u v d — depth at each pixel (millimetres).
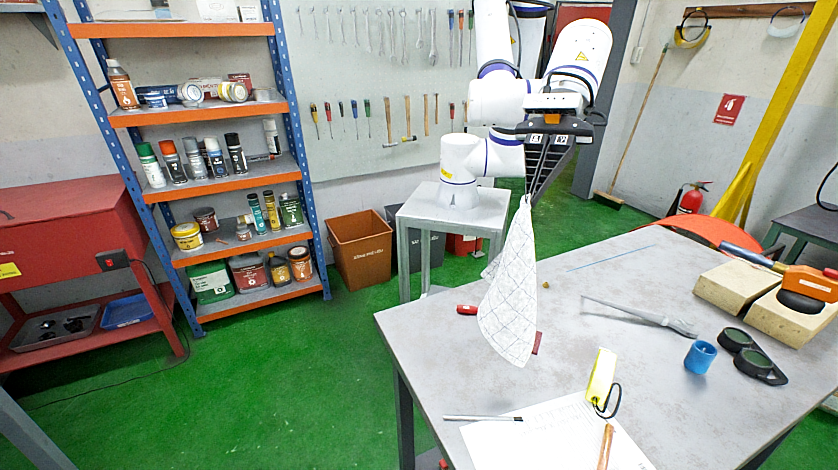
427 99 2334
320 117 2144
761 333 891
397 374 989
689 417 703
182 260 1826
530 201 592
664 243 1260
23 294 1934
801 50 1876
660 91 3025
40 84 1599
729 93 2605
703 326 913
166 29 1400
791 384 765
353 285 2372
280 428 1587
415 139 2408
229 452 1499
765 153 2127
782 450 1490
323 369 1859
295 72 1979
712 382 771
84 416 1643
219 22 1459
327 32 1958
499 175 1481
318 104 2106
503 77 786
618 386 764
